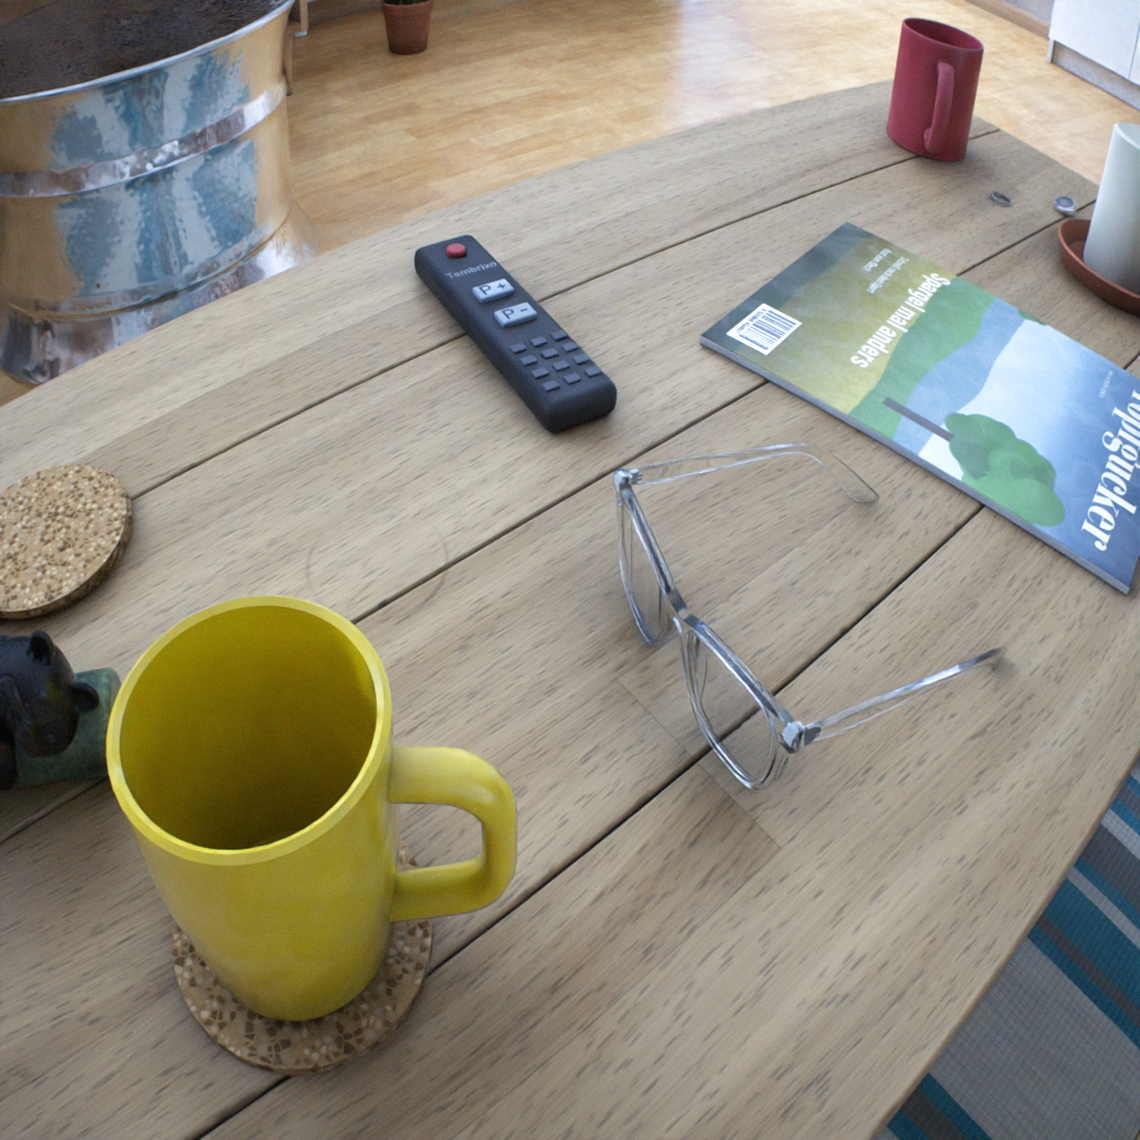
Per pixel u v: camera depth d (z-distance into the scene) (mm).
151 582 437
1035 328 627
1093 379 590
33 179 1185
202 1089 288
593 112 2107
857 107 906
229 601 292
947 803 377
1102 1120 711
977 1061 759
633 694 409
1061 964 817
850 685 416
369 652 282
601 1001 321
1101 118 2582
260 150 1374
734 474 506
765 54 2515
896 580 461
